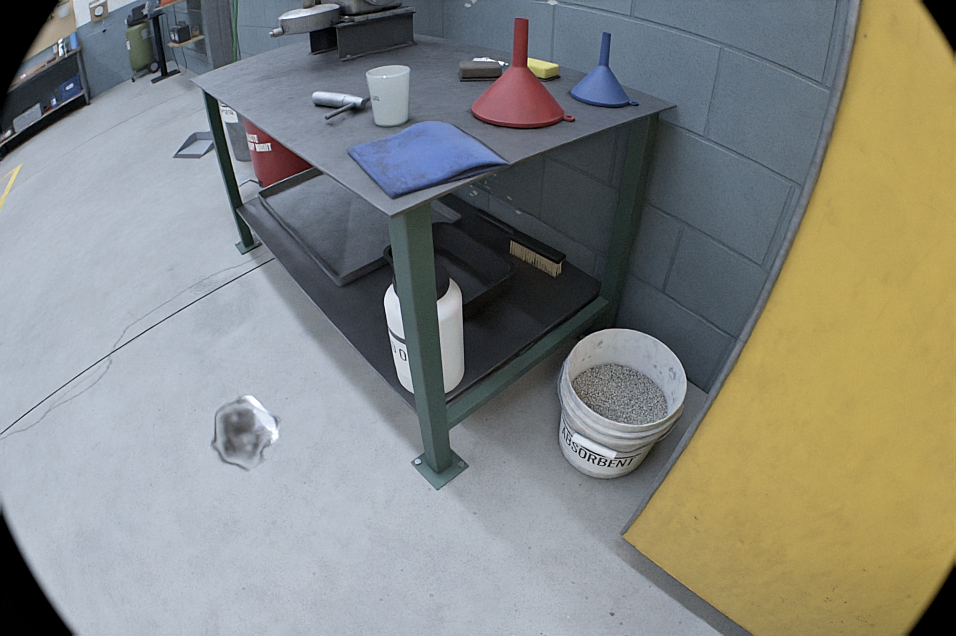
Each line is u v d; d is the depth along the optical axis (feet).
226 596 2.378
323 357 3.980
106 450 3.036
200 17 10.189
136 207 6.060
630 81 2.923
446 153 1.906
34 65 10.971
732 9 2.094
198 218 5.680
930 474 0.915
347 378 3.826
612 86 2.529
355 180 1.839
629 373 3.347
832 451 1.235
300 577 2.578
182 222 5.627
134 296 4.504
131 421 3.300
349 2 3.159
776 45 2.021
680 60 2.558
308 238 4.276
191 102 10.188
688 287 3.428
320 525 2.877
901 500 1.032
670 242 3.367
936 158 0.658
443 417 2.814
